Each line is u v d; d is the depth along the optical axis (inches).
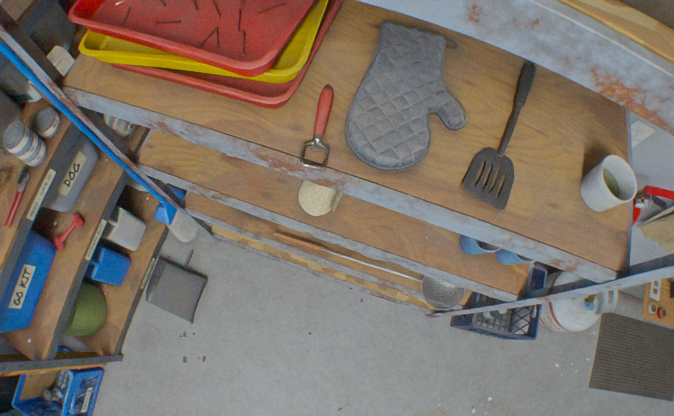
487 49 25.47
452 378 64.07
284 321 66.82
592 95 24.77
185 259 69.79
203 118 22.73
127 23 20.87
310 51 22.48
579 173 22.43
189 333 65.30
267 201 36.84
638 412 60.46
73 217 45.40
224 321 66.36
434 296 49.95
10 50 22.29
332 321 67.11
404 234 36.19
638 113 8.53
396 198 21.47
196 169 37.72
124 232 59.65
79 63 24.29
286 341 65.66
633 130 29.19
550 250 20.72
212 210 52.71
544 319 61.76
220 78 23.58
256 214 37.64
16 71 31.56
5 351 51.22
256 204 36.70
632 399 61.52
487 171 22.16
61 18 36.67
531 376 64.03
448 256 35.60
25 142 30.84
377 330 66.79
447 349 65.85
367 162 21.32
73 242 45.57
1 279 30.65
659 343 65.26
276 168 23.48
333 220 36.43
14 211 31.82
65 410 49.48
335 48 24.81
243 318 66.70
